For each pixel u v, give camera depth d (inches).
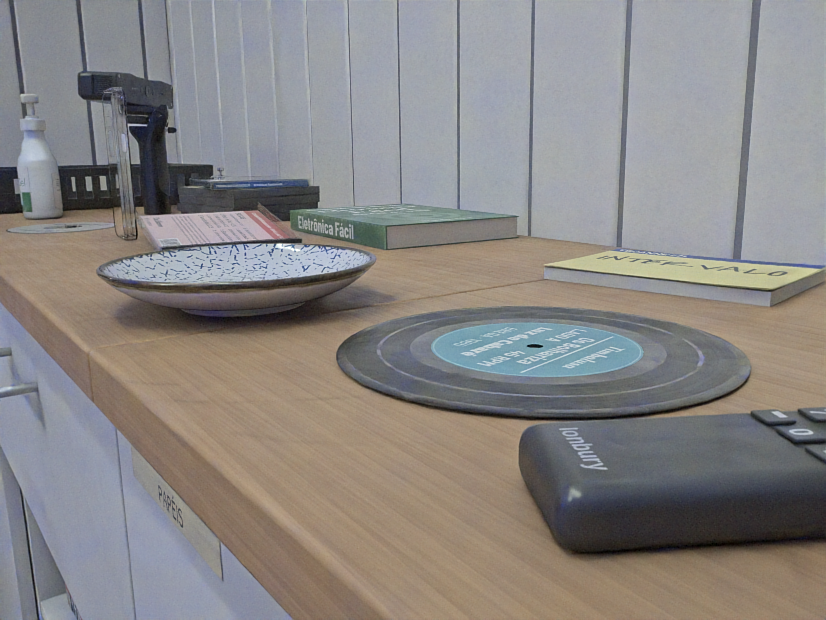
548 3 28.02
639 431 7.64
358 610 6.25
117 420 12.51
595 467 6.80
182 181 56.25
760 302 16.61
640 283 18.46
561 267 20.17
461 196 33.68
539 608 5.86
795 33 20.90
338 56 40.53
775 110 21.64
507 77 30.31
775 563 6.44
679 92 24.08
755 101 22.09
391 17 36.16
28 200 39.83
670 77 24.28
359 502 7.65
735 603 5.89
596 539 6.45
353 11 38.78
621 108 26.18
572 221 28.49
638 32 25.03
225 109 53.89
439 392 10.75
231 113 53.12
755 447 7.20
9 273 22.48
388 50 36.73
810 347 13.19
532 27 29.12
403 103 36.30
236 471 8.45
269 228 28.86
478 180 32.59
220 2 52.11
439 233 27.51
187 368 12.44
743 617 5.72
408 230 26.80
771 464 6.81
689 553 6.62
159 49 61.19
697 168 23.92
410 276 21.00
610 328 14.35
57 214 40.64
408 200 37.04
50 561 37.14
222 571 10.44
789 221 21.74
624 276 18.72
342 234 29.17
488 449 8.95
